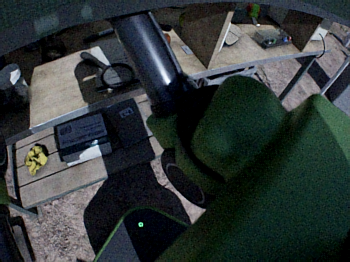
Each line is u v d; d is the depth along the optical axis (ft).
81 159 3.118
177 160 0.849
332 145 0.572
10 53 1.659
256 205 0.432
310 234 0.407
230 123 0.640
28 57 1.662
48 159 3.077
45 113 1.396
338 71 3.520
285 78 6.465
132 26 0.827
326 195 0.471
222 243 0.380
